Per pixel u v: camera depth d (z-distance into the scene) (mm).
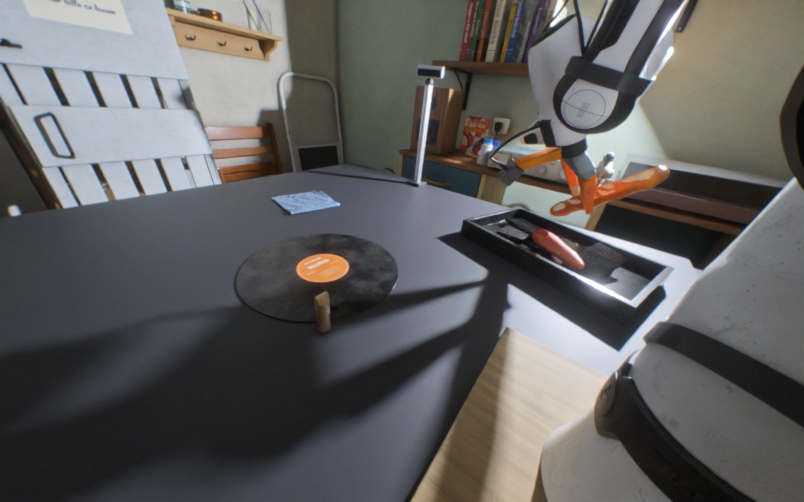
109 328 369
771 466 128
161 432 270
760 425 128
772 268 143
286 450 267
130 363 329
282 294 460
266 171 1748
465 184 1233
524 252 602
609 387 211
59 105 798
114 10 847
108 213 648
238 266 519
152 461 249
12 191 1047
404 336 410
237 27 1275
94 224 598
